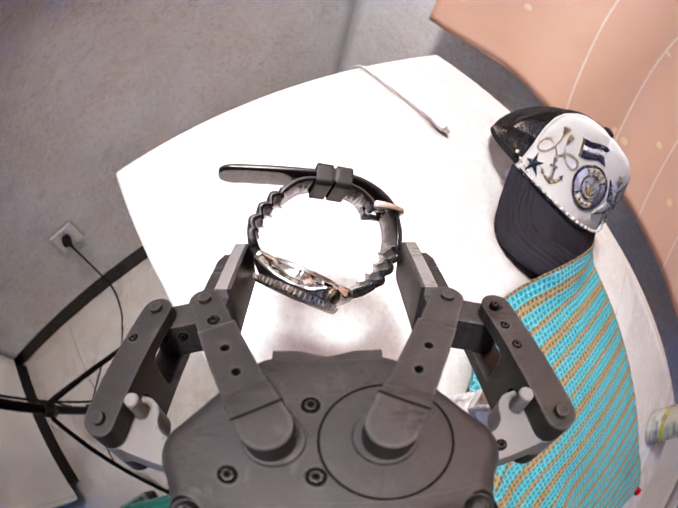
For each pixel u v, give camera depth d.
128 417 0.059
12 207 0.349
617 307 0.288
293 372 0.076
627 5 0.111
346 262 0.244
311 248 0.243
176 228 0.229
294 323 0.217
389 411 0.057
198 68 0.539
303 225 0.251
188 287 0.212
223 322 0.089
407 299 0.127
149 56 0.418
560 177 0.237
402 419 0.055
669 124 0.186
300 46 0.679
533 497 0.166
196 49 0.489
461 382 0.218
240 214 0.245
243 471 0.050
